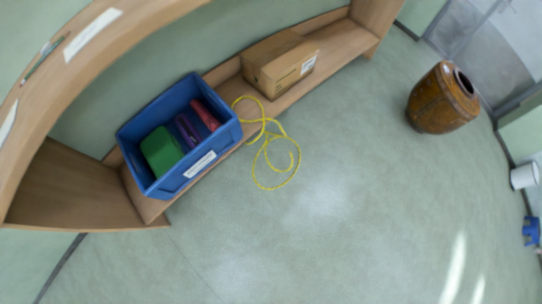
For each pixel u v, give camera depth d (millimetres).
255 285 737
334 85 1099
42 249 422
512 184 897
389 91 1117
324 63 875
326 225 836
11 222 96
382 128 1017
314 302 714
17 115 103
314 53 704
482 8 637
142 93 549
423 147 992
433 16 1037
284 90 778
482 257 729
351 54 915
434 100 719
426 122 835
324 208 862
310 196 879
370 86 1117
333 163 935
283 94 799
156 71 530
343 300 715
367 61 1199
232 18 577
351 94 1083
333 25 1003
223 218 831
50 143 307
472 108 583
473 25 854
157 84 574
